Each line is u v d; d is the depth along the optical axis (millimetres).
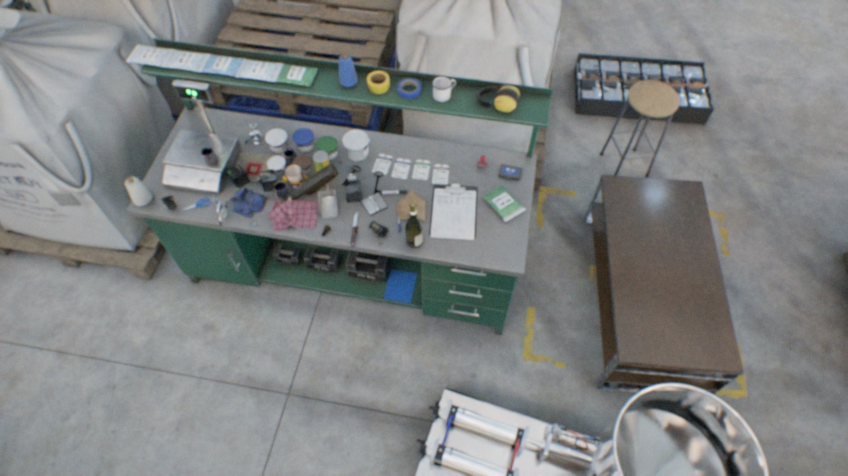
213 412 3217
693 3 5145
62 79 2949
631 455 2473
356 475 3034
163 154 3116
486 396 3255
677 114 4313
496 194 2927
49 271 3709
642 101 3590
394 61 4320
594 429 3155
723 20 5016
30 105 2829
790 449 3097
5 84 2828
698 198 3443
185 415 3209
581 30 4960
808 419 3181
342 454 3091
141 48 2909
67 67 3011
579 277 3663
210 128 3048
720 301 3077
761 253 3751
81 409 3232
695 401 2224
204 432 3158
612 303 3098
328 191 2921
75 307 3570
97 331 3483
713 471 2307
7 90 2820
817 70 4670
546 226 3874
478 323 3345
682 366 2885
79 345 3436
